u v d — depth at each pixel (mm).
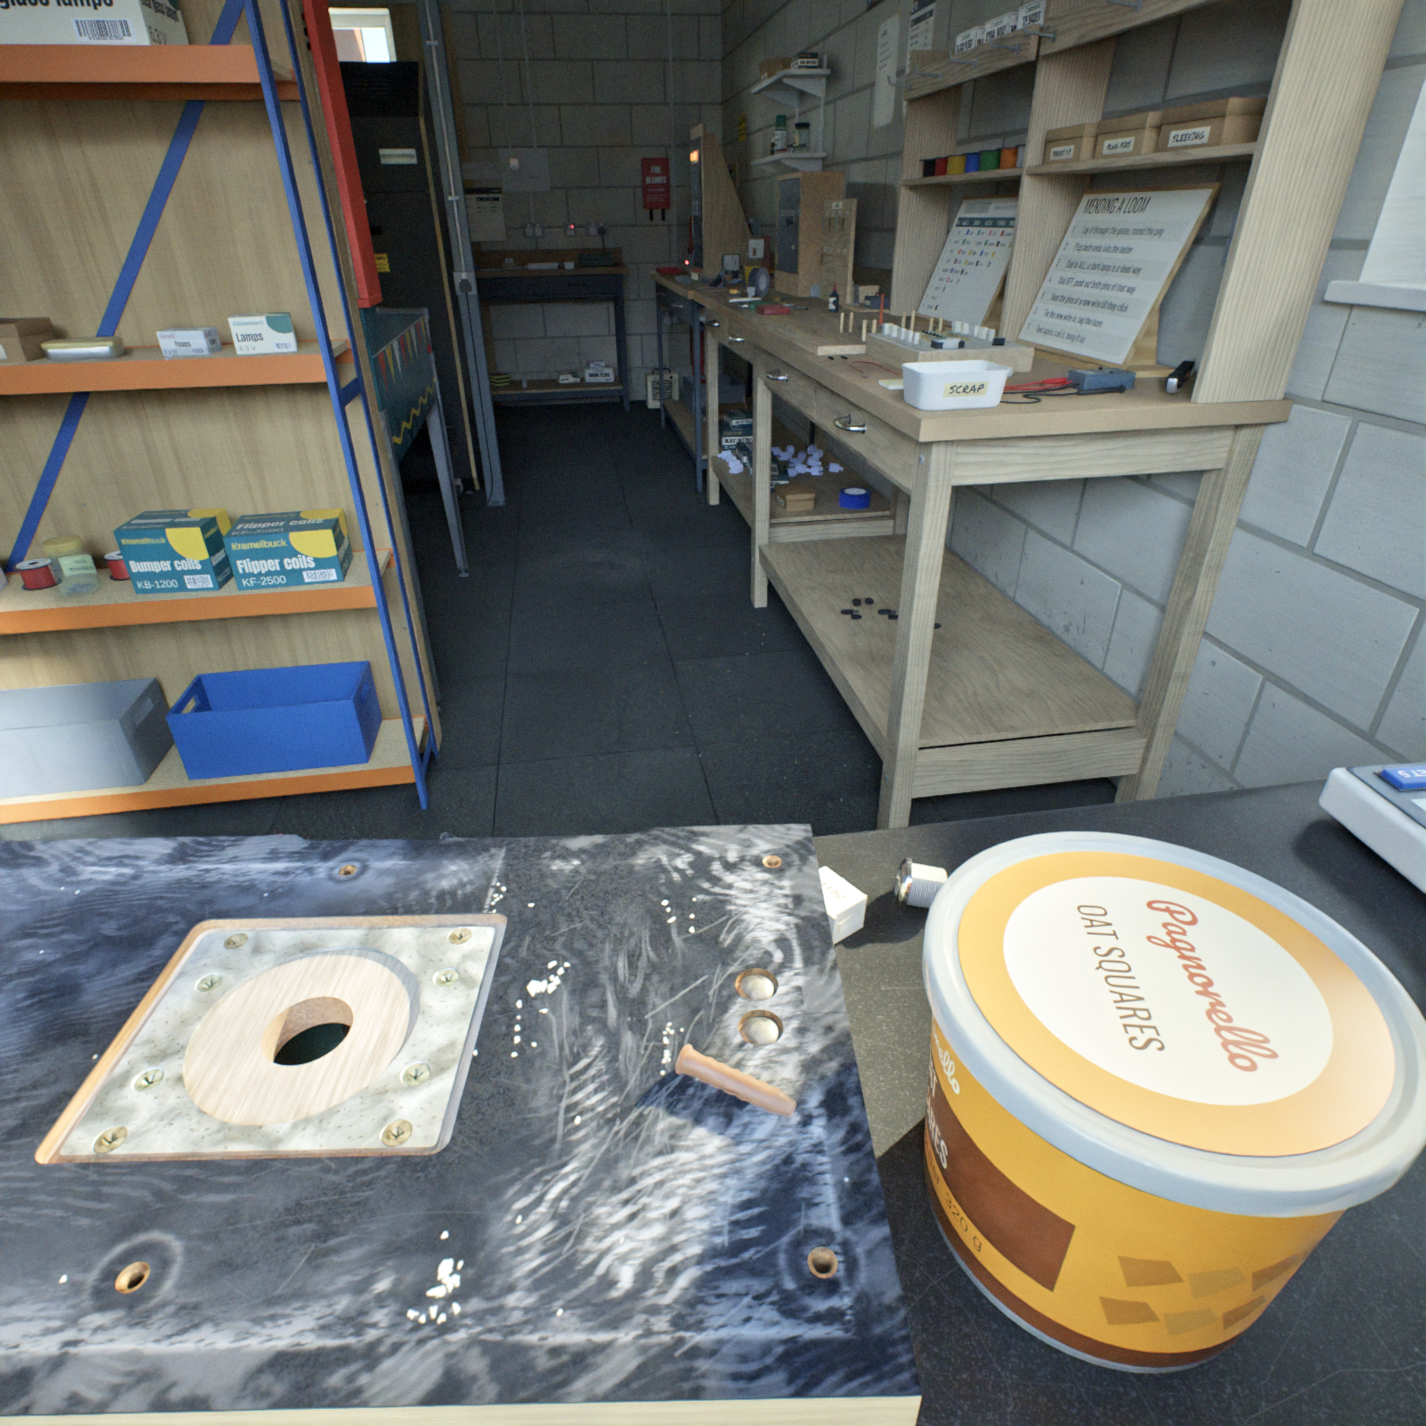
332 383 1540
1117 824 444
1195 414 1430
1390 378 1276
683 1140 236
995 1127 216
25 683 1970
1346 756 1411
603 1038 266
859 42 3195
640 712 2390
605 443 5235
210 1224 219
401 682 1859
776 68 3743
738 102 5165
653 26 5366
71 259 1598
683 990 282
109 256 1604
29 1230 219
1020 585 2397
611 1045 264
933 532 1504
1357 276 1315
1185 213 1567
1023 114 2169
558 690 2509
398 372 2271
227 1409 185
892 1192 279
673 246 5975
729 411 4299
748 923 308
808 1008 275
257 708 1848
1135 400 1461
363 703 1959
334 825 1966
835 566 2704
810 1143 235
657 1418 189
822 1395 185
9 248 1576
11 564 1835
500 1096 249
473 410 4327
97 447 1756
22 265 1591
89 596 1718
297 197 1418
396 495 2113
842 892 376
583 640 2803
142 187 1562
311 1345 195
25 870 341
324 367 1526
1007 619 2332
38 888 332
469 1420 188
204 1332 198
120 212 1575
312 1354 193
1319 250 1333
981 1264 246
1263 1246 195
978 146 2406
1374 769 431
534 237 5785
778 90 3930
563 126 5545
